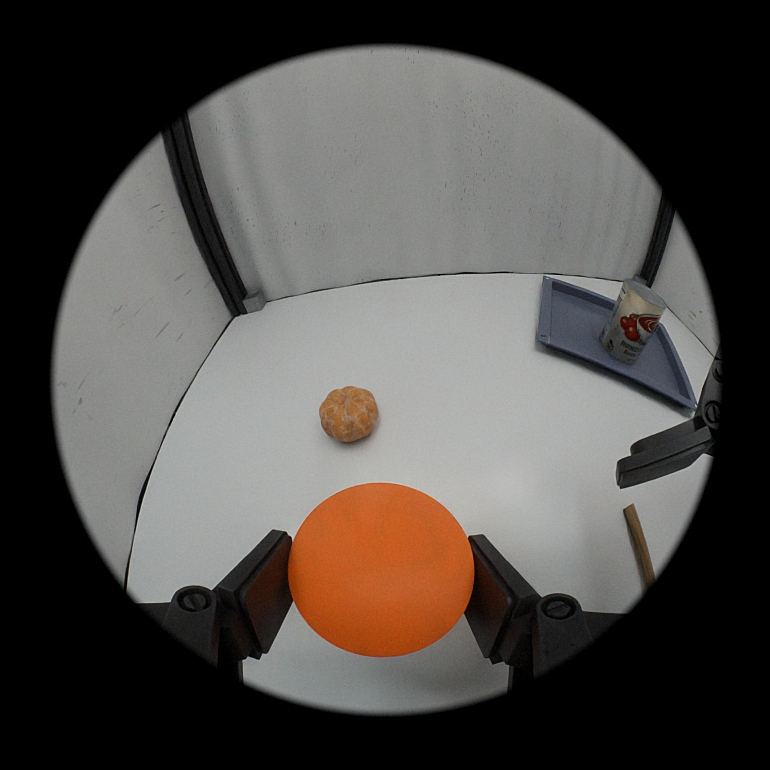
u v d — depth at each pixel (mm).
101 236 123
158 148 154
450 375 283
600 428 201
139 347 229
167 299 280
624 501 141
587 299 374
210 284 401
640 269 413
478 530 163
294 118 226
